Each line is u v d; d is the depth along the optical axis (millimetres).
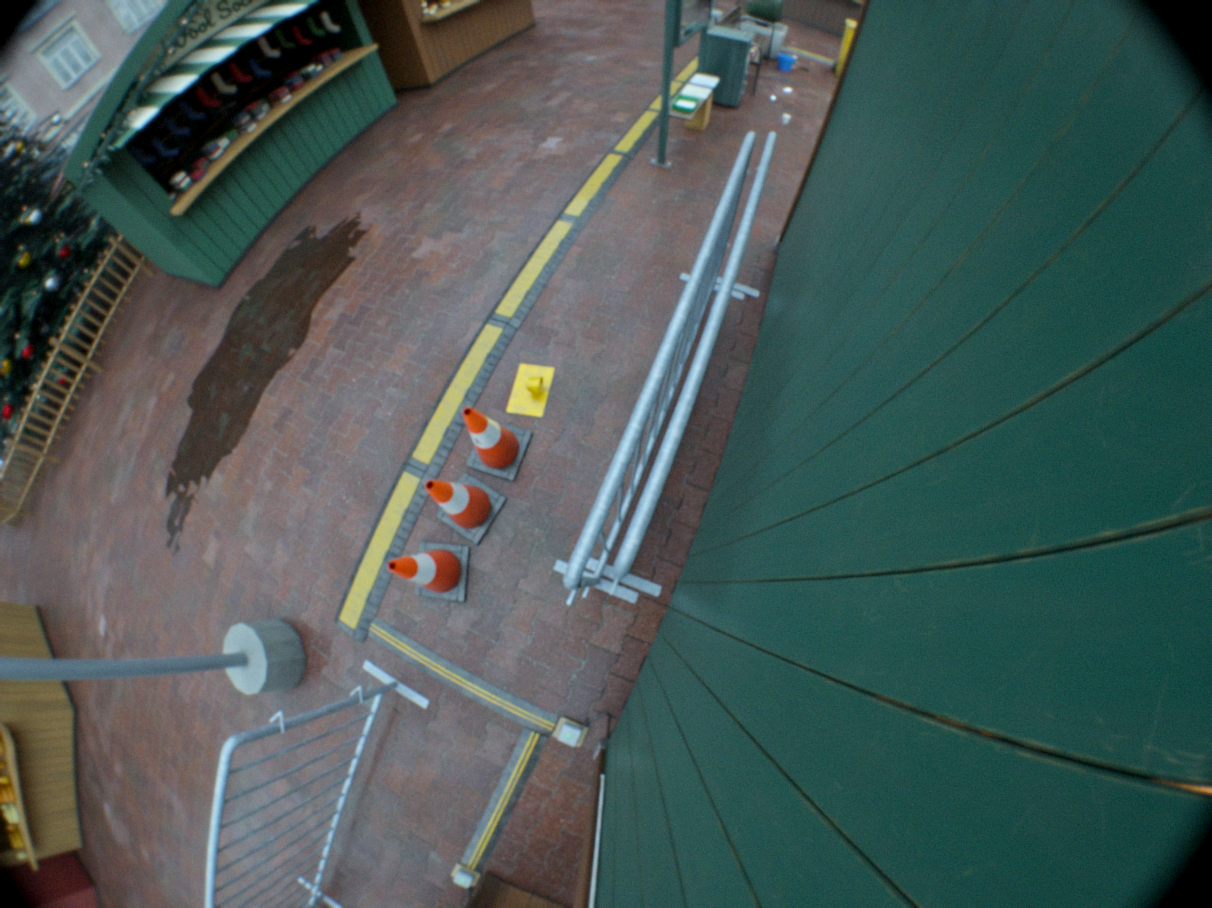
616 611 1814
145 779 1405
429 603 1864
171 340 2704
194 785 1457
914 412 378
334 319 2471
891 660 272
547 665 1752
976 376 272
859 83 880
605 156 2803
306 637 1822
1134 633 70
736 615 772
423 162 3027
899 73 513
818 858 204
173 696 1673
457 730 1663
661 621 1787
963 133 293
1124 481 100
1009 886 58
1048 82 116
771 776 351
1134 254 85
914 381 398
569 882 1371
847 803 220
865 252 666
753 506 1000
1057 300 167
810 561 537
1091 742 68
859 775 229
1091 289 130
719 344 2202
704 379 2140
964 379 292
